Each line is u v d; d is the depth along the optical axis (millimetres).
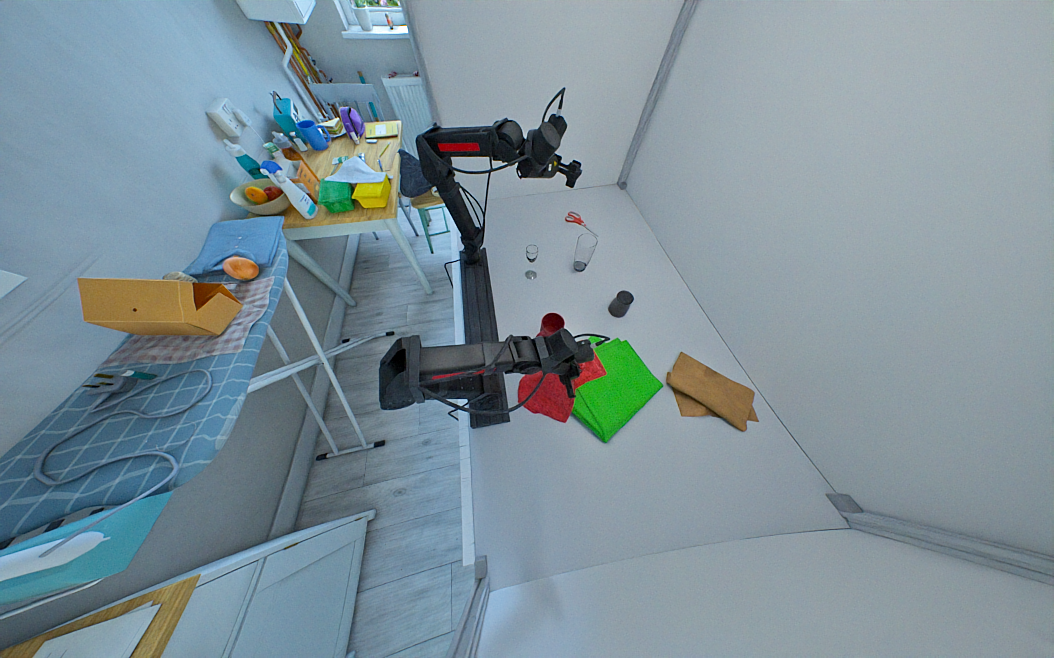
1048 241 429
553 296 988
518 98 973
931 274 499
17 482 644
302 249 1452
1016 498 486
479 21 809
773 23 674
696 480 680
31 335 741
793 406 717
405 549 1203
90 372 798
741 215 769
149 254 941
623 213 1233
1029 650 361
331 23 1937
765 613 399
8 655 585
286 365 1135
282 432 1264
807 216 630
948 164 479
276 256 981
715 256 867
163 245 978
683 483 676
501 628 453
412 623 1096
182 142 1115
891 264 532
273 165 1096
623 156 1236
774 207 689
